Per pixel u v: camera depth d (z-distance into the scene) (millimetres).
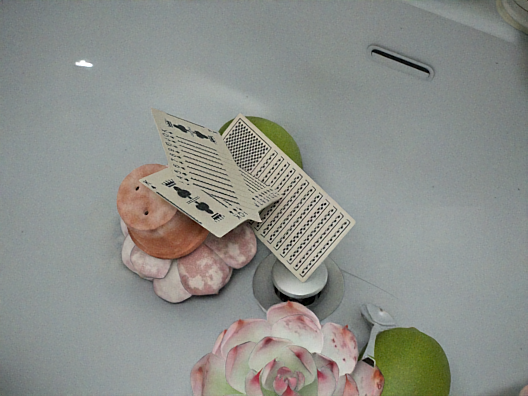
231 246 449
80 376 443
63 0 578
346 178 543
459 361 454
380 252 508
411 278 495
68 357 452
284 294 500
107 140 572
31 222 521
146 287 490
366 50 503
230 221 395
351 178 543
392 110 520
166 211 409
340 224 461
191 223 426
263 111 570
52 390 431
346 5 489
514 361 453
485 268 497
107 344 461
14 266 496
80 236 515
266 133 501
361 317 476
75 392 434
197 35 569
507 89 462
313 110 552
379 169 539
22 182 541
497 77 461
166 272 455
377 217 525
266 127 506
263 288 488
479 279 493
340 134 548
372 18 484
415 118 513
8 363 441
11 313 471
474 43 455
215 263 448
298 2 507
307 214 472
